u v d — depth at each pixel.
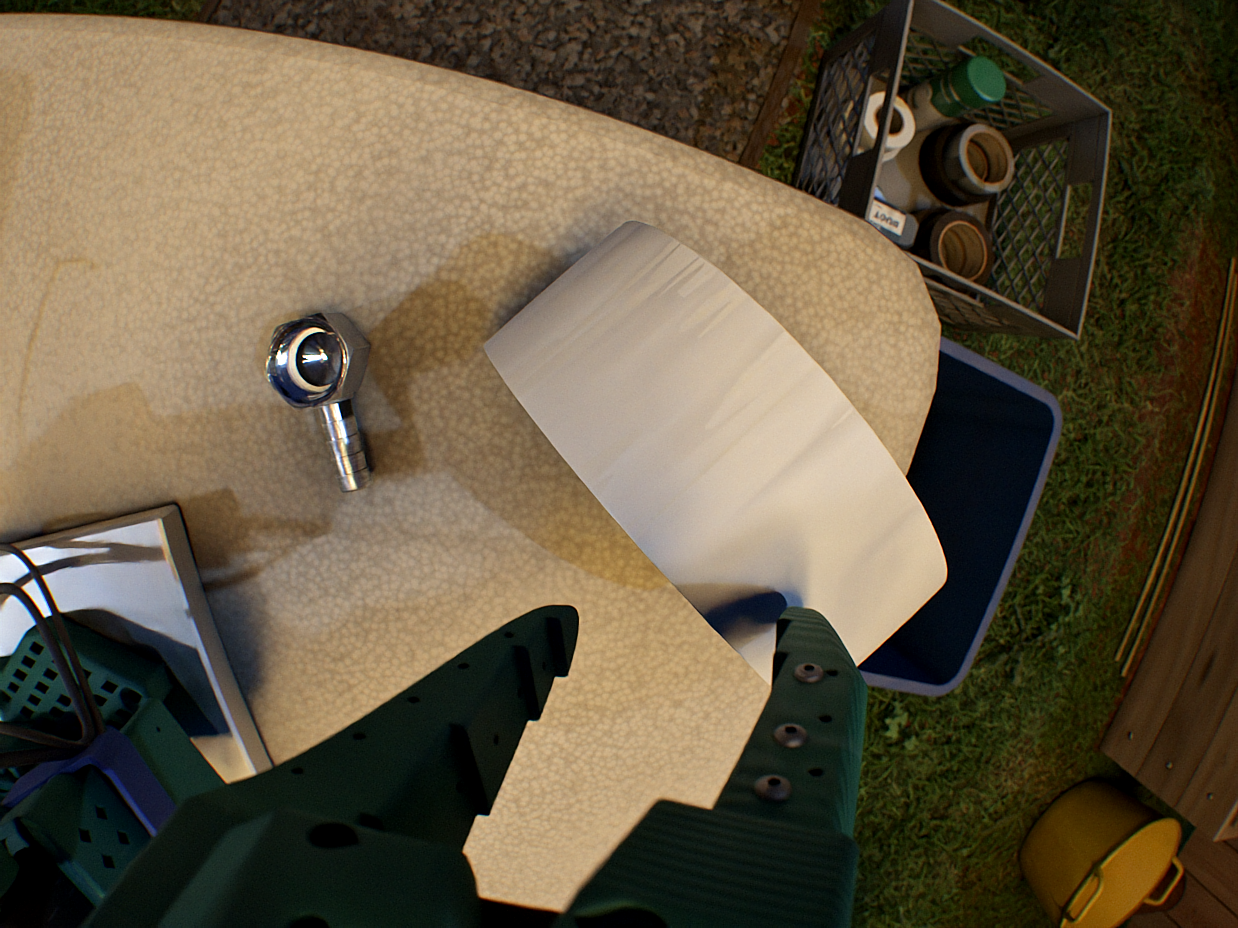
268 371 0.181
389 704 0.088
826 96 0.869
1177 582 1.188
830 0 0.898
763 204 0.216
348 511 0.217
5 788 0.141
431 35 0.840
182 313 0.197
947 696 1.152
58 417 0.196
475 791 0.088
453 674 0.095
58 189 0.180
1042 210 1.004
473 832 0.246
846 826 0.063
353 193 0.199
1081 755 1.256
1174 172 1.029
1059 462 1.094
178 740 0.170
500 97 0.200
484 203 0.205
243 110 0.187
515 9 0.851
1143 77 0.984
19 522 0.199
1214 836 0.851
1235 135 1.038
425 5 0.831
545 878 0.254
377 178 0.199
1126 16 0.955
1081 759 1.259
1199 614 1.101
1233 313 1.111
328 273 0.203
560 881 0.256
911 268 0.228
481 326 0.212
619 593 0.234
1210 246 1.072
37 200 0.179
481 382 0.216
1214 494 1.140
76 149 0.178
